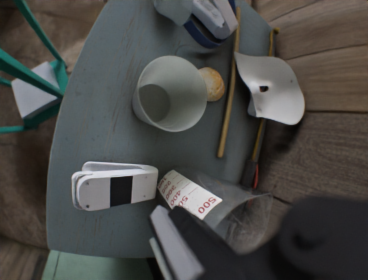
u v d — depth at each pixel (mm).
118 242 210
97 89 178
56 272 368
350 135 161
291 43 293
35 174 761
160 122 220
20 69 193
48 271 350
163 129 223
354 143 152
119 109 193
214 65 249
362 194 124
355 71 150
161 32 203
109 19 168
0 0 377
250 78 281
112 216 203
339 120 185
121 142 200
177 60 220
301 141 255
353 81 157
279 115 276
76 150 175
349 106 167
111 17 168
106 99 184
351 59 155
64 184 170
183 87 229
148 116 211
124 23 178
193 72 233
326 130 208
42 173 784
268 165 312
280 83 274
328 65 206
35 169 760
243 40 276
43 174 788
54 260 419
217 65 252
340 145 179
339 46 178
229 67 265
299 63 274
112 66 182
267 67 275
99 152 188
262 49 306
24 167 721
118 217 207
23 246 673
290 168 265
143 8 185
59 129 162
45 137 779
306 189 219
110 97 186
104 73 179
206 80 227
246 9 275
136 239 223
